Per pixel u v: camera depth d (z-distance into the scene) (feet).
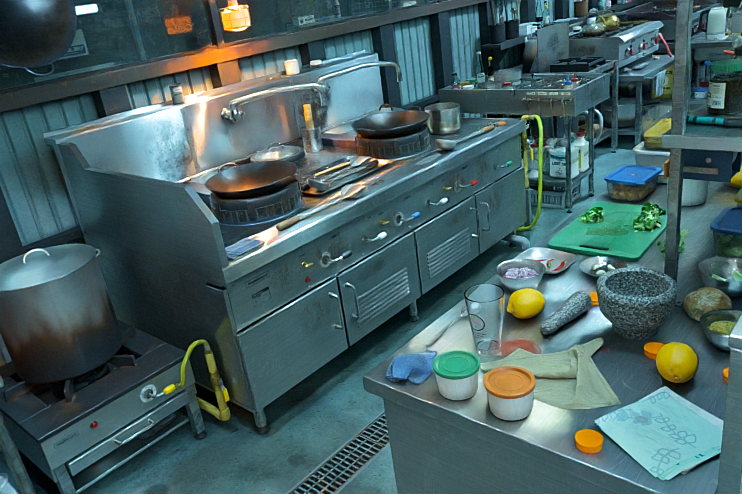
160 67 10.763
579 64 16.589
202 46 20.365
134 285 9.357
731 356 2.871
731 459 3.062
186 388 8.518
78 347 7.802
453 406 4.310
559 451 3.791
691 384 4.190
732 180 7.115
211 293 7.909
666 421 3.843
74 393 7.863
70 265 7.694
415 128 11.259
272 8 22.152
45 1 8.118
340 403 9.161
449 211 10.937
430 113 12.385
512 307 5.161
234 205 9.031
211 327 8.255
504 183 12.172
